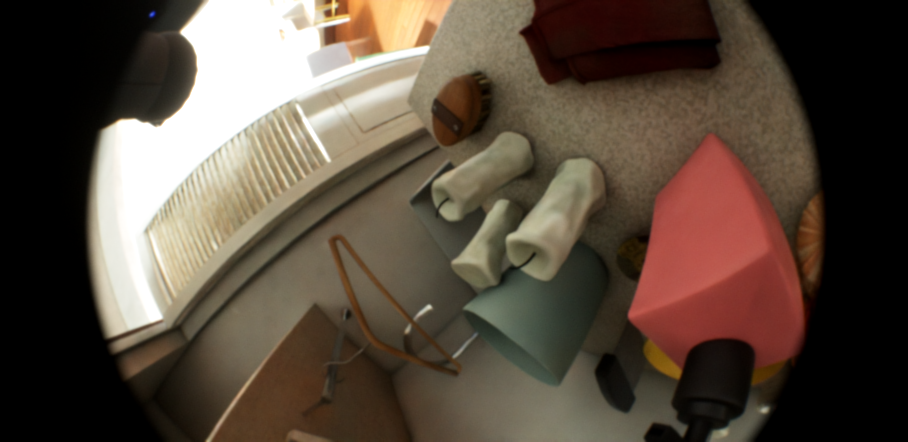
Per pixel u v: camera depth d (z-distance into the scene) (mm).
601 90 114
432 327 811
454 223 862
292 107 536
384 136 664
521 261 148
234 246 406
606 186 161
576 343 161
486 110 204
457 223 868
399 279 780
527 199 256
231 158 428
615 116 118
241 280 466
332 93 603
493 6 117
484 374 495
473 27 146
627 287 199
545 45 107
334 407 276
